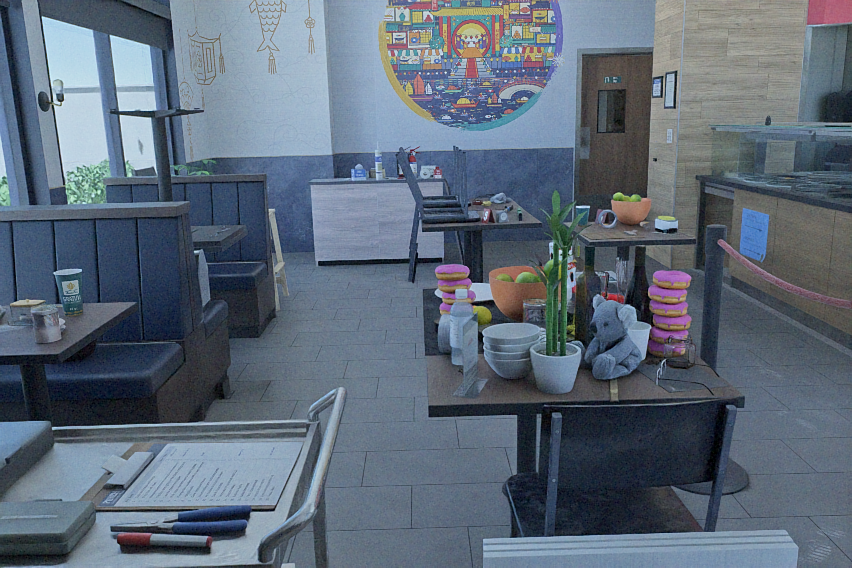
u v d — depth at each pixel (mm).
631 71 8018
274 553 937
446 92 7895
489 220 4549
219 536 1013
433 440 3208
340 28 7727
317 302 5699
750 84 6231
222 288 4634
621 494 1849
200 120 7338
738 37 6141
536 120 7979
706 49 6159
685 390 1731
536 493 1864
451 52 7801
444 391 1766
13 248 3204
